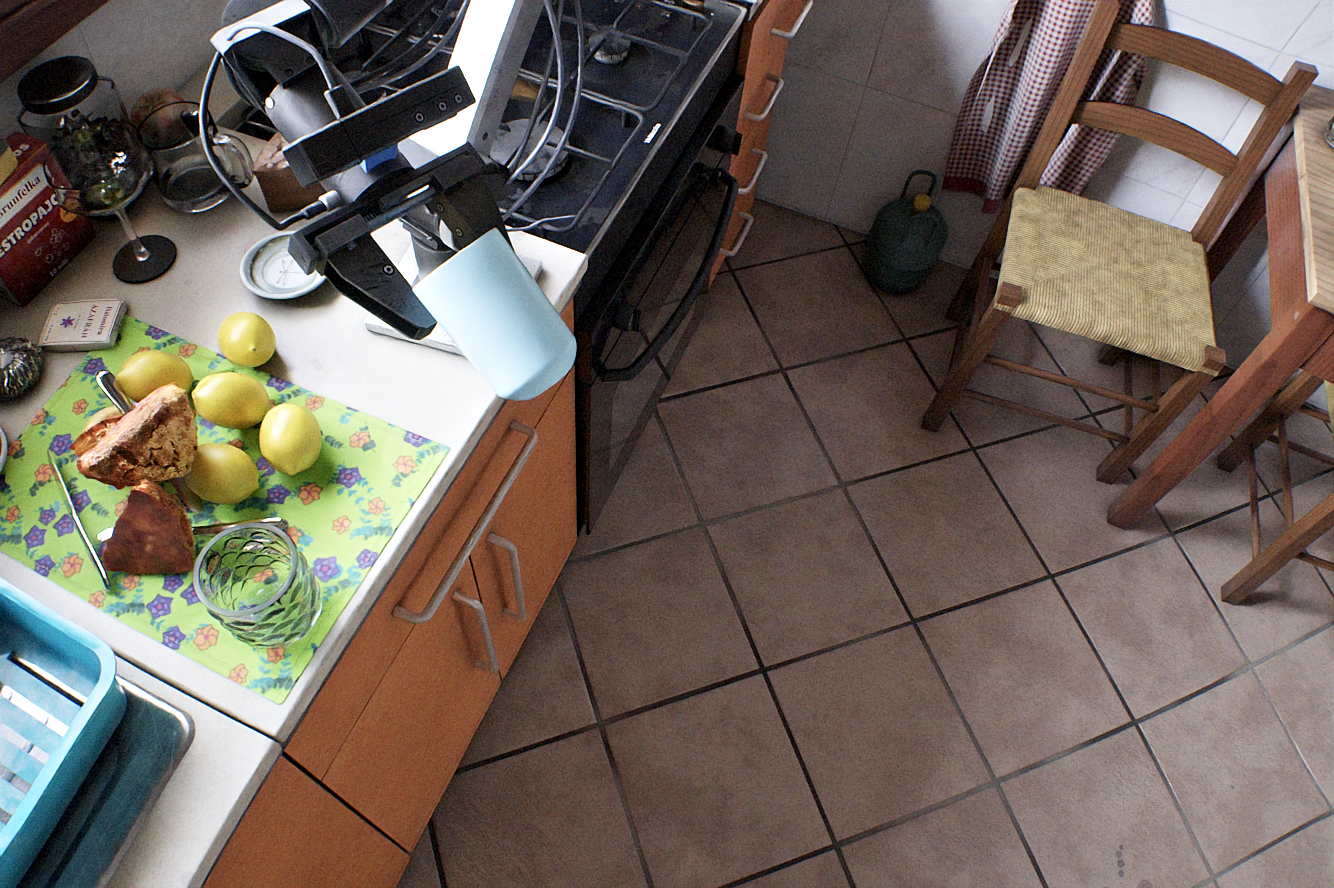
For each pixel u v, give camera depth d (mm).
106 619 744
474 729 1439
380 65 1194
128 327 906
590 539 1817
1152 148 1825
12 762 665
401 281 581
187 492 793
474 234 613
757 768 1601
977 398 1893
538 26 1260
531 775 1570
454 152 620
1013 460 1988
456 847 1500
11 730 690
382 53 1146
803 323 2159
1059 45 1705
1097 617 1799
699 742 1618
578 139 1135
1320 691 1735
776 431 1988
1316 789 1625
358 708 911
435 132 798
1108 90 1681
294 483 823
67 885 627
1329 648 1788
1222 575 1868
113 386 806
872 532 1869
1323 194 1370
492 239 564
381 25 1243
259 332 848
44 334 880
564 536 1533
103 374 807
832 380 2073
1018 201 1790
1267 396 1463
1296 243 1419
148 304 924
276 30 508
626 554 1804
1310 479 2022
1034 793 1607
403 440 855
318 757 857
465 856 1494
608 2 1303
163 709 705
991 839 1560
